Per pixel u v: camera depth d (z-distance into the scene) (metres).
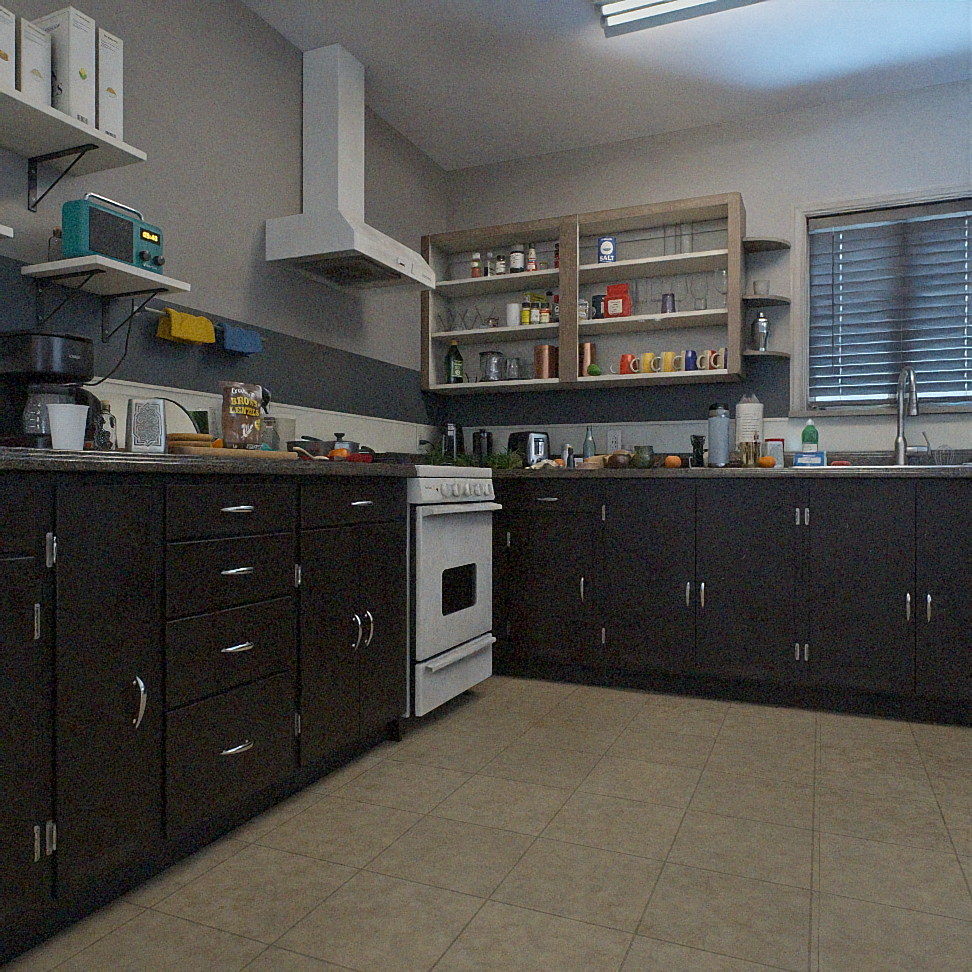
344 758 2.339
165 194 2.375
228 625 1.767
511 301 3.988
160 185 2.357
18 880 1.307
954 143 3.206
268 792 2.018
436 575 2.658
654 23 2.704
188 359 2.463
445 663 2.660
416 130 3.664
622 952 1.406
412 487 2.564
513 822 1.943
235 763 1.789
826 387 3.433
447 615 2.737
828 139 3.397
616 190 3.775
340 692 2.179
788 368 3.463
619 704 2.979
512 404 3.994
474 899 1.584
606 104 3.408
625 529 3.140
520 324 3.861
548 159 3.914
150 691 1.575
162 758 1.604
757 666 2.938
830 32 2.860
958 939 1.449
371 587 2.327
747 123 3.532
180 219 2.431
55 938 1.445
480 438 3.877
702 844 1.827
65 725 1.387
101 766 1.456
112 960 1.379
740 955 1.398
